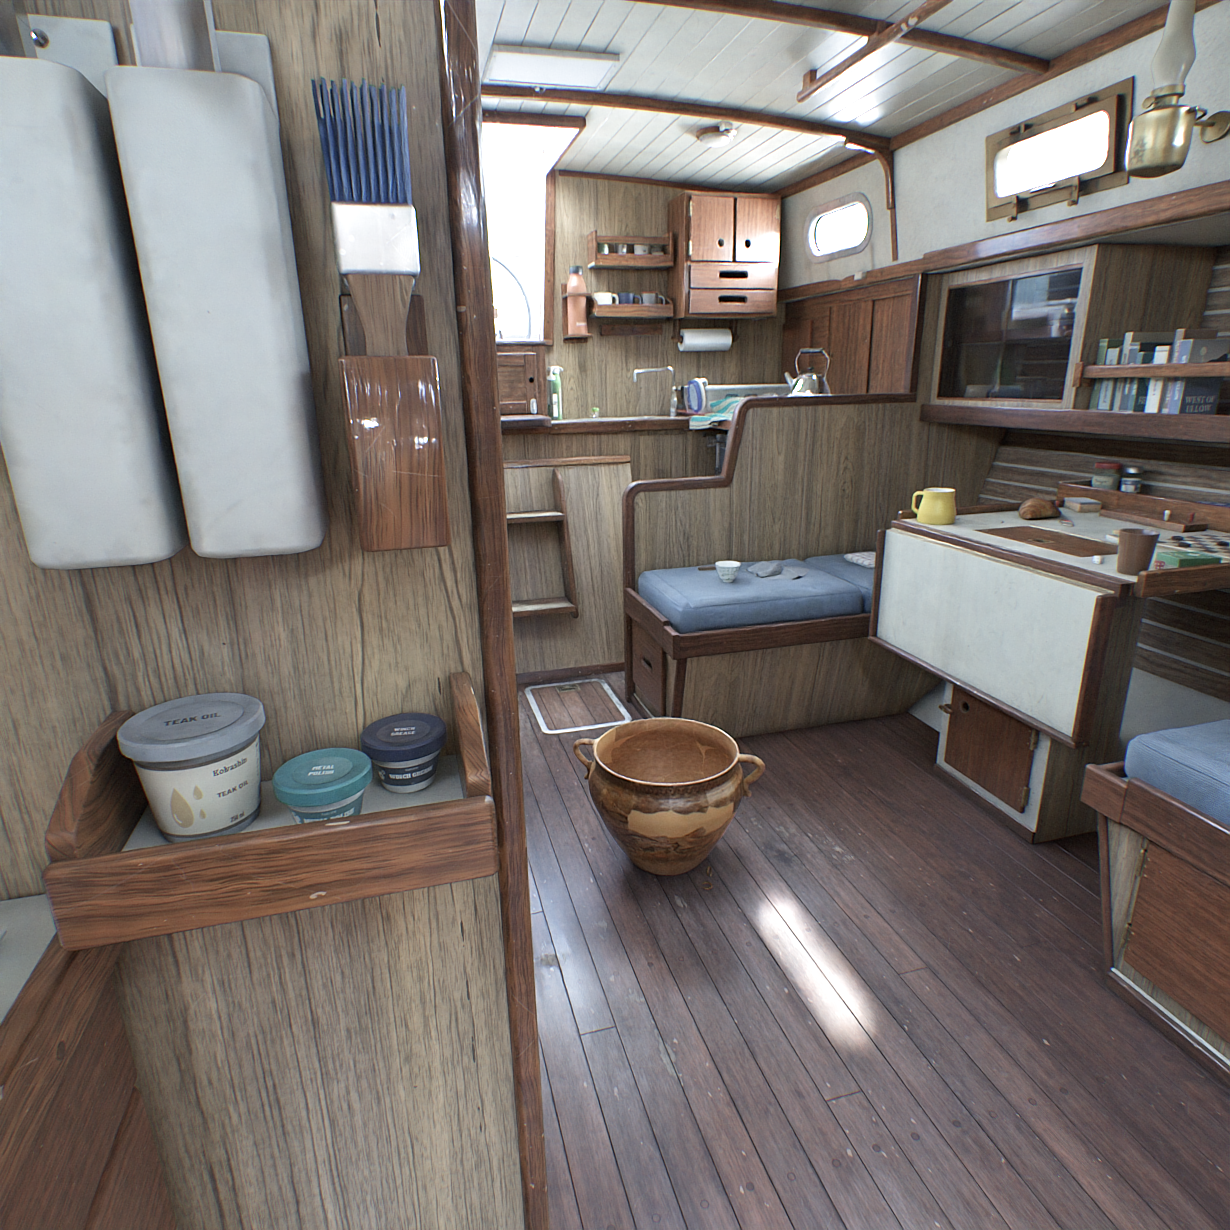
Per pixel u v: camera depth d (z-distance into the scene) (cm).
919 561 203.1
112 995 47.2
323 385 43.8
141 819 45.2
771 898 171.8
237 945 52.2
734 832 196.9
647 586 250.9
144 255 33.9
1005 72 206.4
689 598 227.3
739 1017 140.1
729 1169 113.3
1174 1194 108.6
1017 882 175.5
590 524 309.4
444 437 46.4
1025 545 182.4
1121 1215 106.1
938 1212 106.9
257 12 38.3
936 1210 107.2
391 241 36.0
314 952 53.9
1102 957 152.6
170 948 50.9
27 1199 35.9
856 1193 109.6
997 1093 124.4
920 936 159.3
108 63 36.9
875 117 244.1
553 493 305.7
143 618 44.8
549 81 219.2
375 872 40.0
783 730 252.5
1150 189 182.4
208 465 36.7
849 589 236.3
